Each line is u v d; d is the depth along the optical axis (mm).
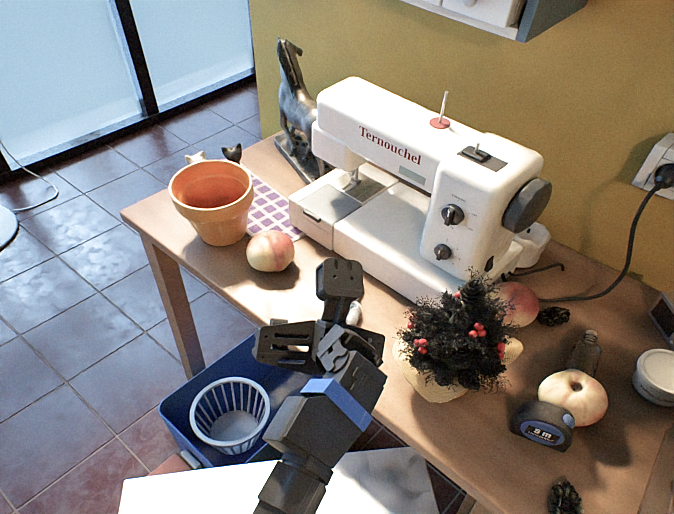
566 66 959
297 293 994
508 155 814
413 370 811
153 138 2598
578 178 1056
